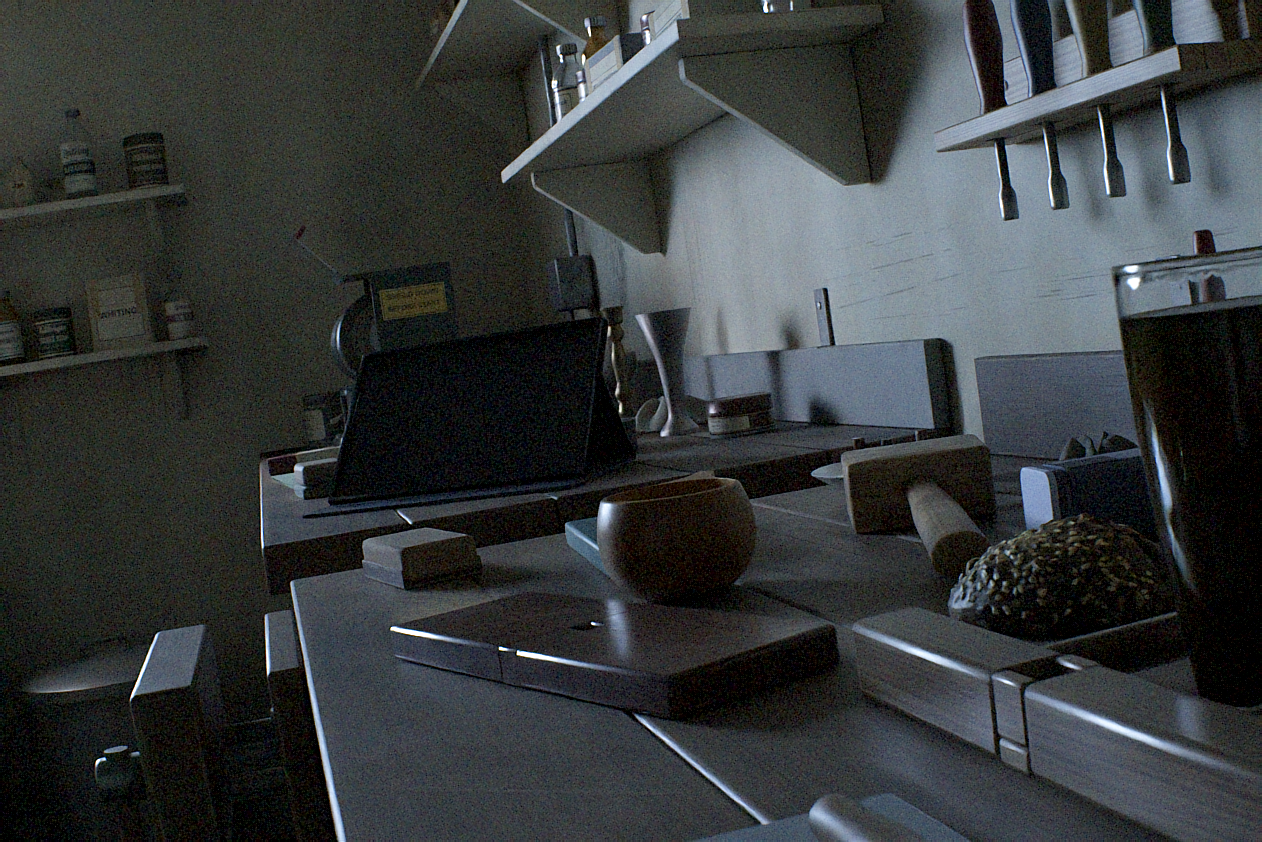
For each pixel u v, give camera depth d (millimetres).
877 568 864
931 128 1396
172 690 805
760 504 1246
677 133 2090
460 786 544
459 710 665
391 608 981
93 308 3109
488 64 3053
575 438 1499
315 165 3345
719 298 2108
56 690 2780
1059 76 1133
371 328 2493
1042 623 626
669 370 1912
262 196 3316
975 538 788
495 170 3449
